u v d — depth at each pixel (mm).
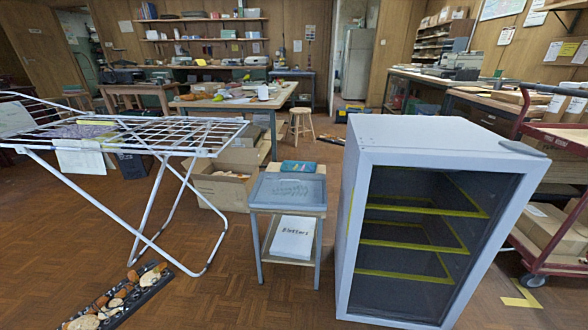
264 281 1185
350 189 776
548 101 1407
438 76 2475
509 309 1052
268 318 1019
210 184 1628
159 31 4647
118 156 2027
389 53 4478
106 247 1399
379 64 4587
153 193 964
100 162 928
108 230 1534
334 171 2300
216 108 1785
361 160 629
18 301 1093
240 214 1684
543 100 1405
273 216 1405
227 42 4691
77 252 1364
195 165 1701
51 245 1415
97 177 2202
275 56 4720
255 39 4410
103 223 1599
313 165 1258
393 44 4399
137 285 1103
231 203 1677
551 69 1831
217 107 1717
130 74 3080
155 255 1341
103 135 1178
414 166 615
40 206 1781
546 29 1886
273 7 4321
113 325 969
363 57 5347
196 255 1341
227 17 4369
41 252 1365
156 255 1341
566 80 1716
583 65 1596
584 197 866
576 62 1635
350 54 5346
